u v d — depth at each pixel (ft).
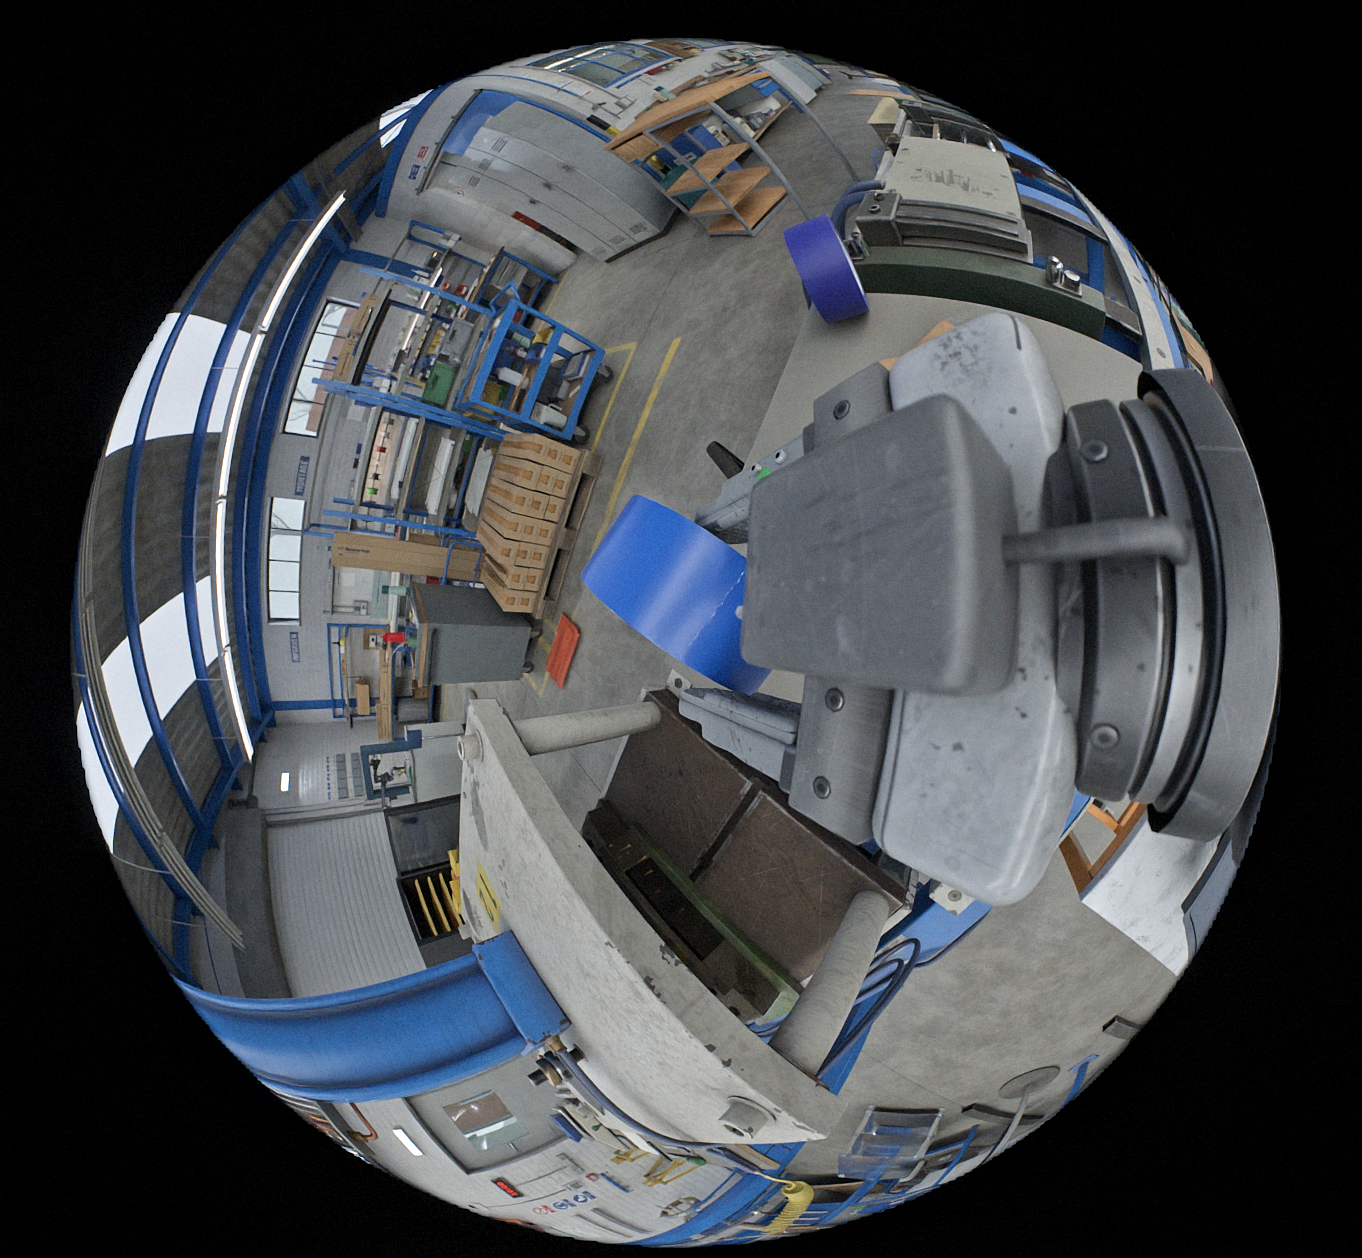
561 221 5.542
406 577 12.584
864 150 2.141
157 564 3.102
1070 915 1.685
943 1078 1.822
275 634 10.373
